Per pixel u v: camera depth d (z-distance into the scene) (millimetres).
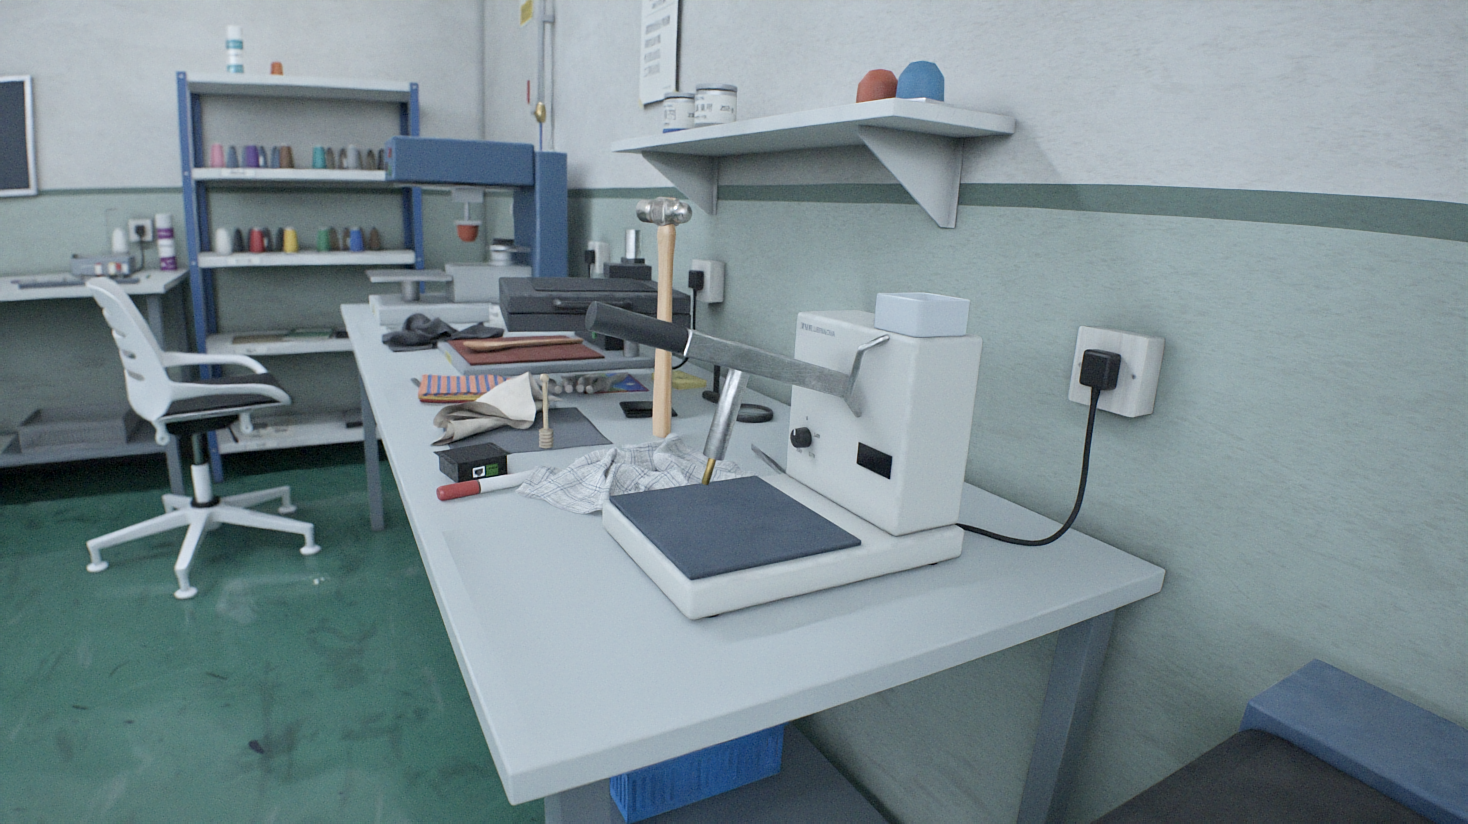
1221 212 719
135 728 1562
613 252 2190
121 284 2512
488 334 1837
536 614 659
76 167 2815
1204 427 757
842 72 1219
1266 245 684
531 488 930
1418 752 442
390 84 2969
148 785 1403
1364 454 622
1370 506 619
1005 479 1000
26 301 2839
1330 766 454
